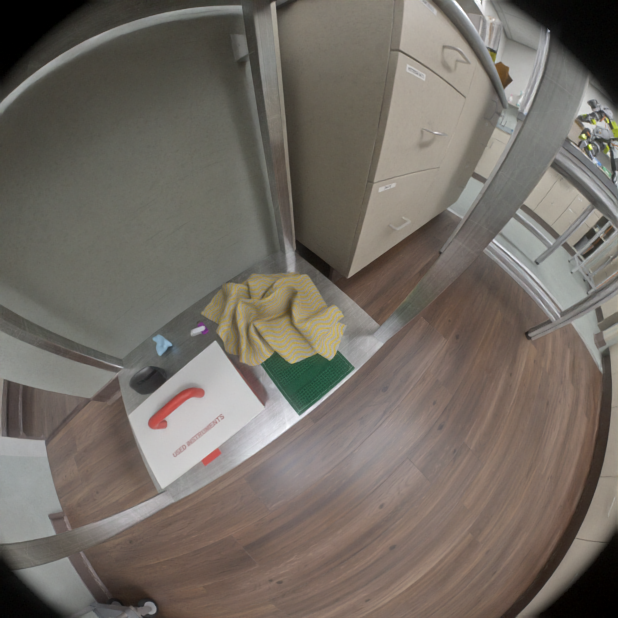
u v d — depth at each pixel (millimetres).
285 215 447
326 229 542
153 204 284
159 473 225
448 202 821
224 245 493
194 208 355
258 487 420
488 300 680
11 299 128
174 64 103
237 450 321
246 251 566
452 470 386
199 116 208
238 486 421
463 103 212
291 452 471
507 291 701
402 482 397
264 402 369
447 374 544
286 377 391
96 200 195
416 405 508
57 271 203
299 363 404
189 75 134
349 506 380
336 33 98
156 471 227
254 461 460
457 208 1111
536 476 264
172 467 234
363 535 326
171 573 219
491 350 563
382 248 633
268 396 375
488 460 370
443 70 118
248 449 322
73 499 278
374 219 430
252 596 207
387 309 684
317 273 529
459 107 222
